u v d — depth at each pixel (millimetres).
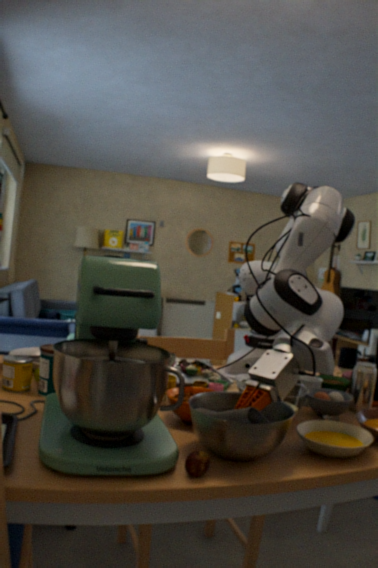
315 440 837
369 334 4978
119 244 5767
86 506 663
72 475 645
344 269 5951
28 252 5591
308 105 2911
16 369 1024
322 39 1994
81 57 2457
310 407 1070
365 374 1097
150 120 3605
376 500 2006
